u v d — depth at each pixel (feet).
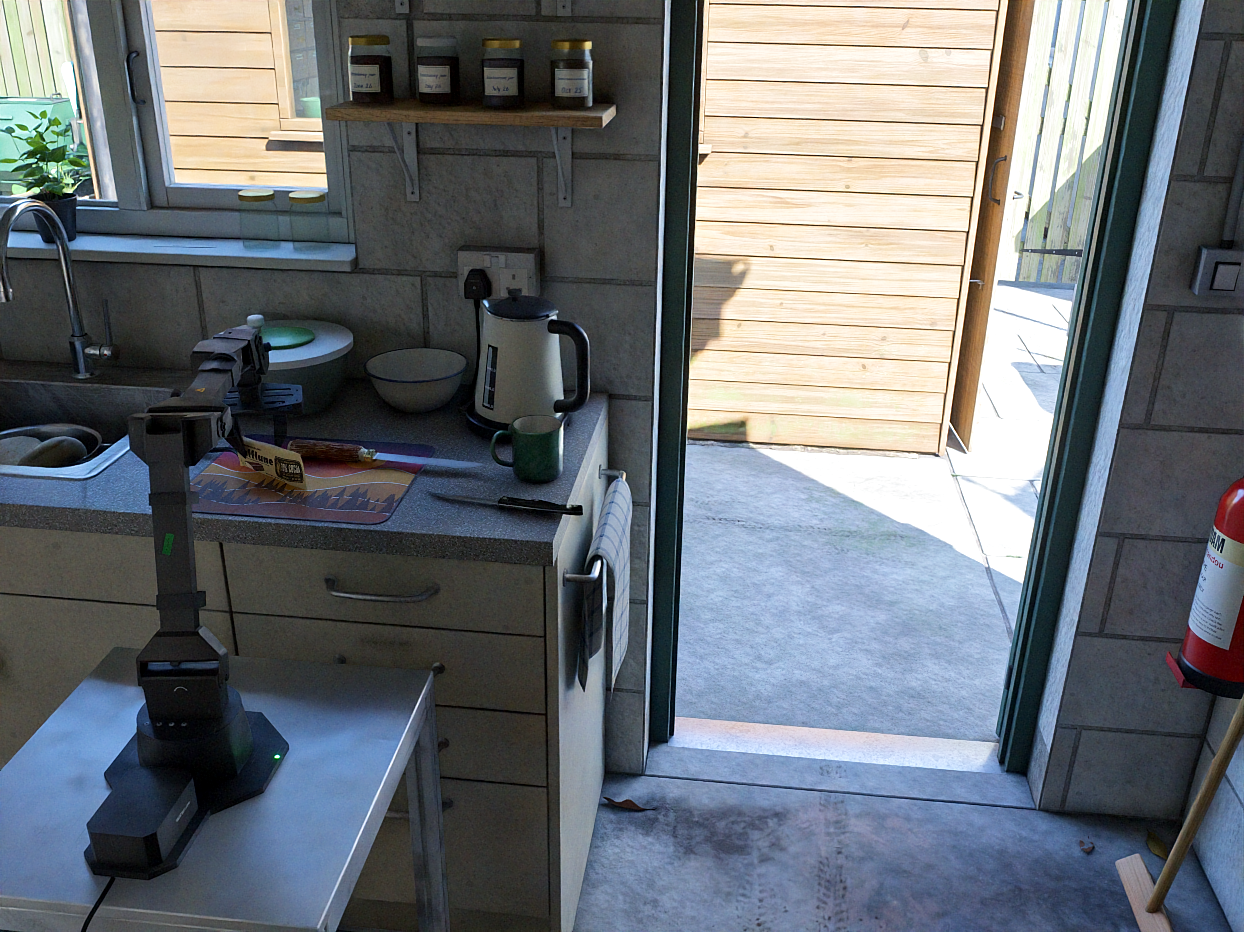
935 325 13.224
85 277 7.252
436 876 5.669
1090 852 7.672
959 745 8.692
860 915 7.139
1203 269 6.289
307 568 5.671
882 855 7.626
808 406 13.817
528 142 6.577
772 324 13.465
